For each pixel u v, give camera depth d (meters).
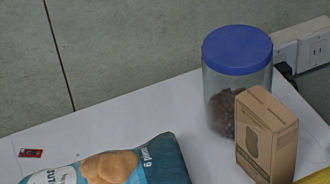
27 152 0.892
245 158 0.809
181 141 0.885
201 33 1.007
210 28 1.008
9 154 0.896
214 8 0.984
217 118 0.881
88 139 0.905
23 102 0.940
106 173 0.747
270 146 0.727
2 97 0.917
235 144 0.818
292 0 1.048
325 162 0.832
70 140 0.907
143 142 0.891
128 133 0.907
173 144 0.781
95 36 0.918
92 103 1.003
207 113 0.890
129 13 0.917
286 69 1.049
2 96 0.916
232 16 1.012
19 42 0.868
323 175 0.753
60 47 0.904
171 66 1.026
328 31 1.073
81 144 0.898
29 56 0.890
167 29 0.970
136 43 0.961
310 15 1.092
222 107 0.900
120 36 0.938
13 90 0.918
